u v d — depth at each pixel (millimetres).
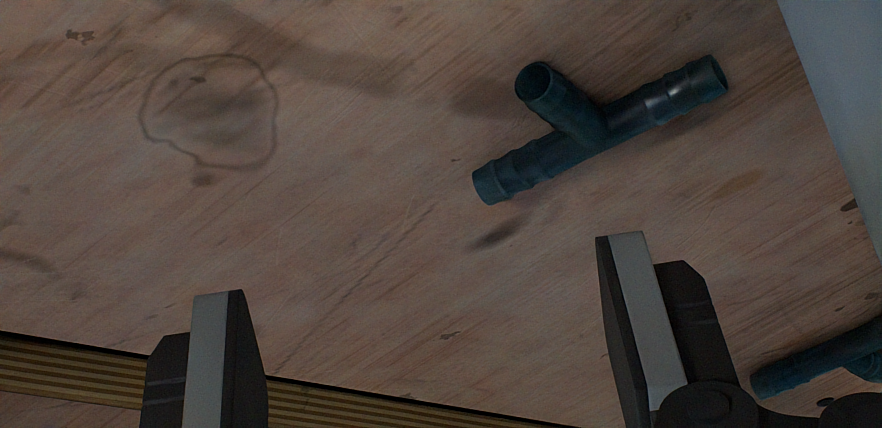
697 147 448
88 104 371
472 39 381
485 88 400
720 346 225
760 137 450
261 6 353
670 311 232
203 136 392
